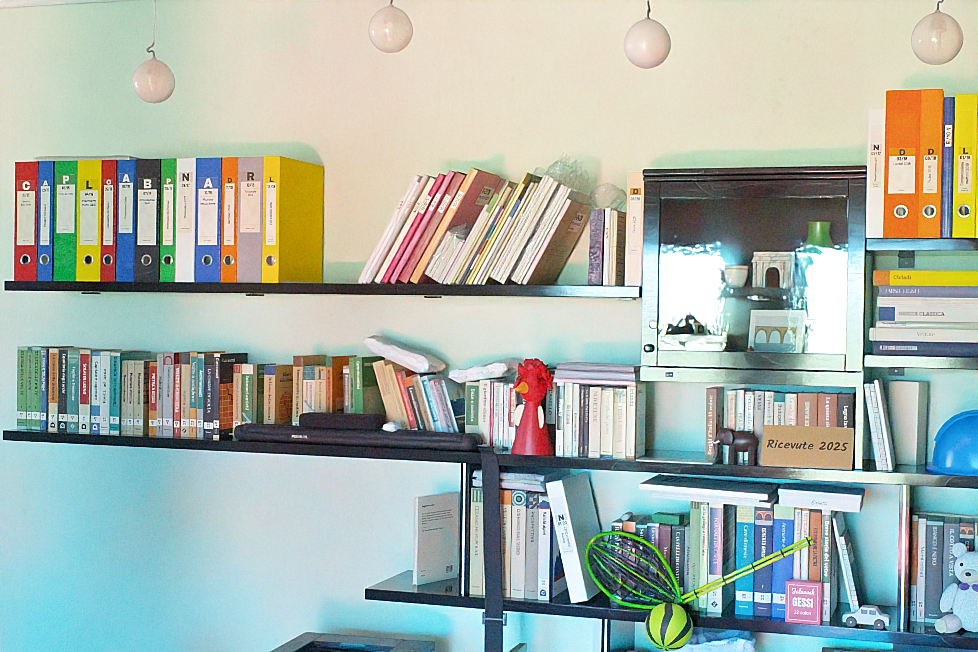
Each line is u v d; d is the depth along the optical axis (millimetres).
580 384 3802
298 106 4342
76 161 4249
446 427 4006
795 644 3892
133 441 4163
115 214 4202
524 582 3842
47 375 4323
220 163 4099
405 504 4244
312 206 4237
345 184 4296
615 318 4041
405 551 4245
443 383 4006
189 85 4457
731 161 3936
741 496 3606
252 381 4198
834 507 3558
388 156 4252
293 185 4117
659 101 3997
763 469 3598
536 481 3831
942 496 3771
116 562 4553
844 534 3654
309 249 4223
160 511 4502
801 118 3876
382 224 4260
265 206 4049
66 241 4262
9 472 4676
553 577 3855
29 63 4639
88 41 4569
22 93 4648
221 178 4098
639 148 4016
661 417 4002
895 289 3506
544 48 4099
